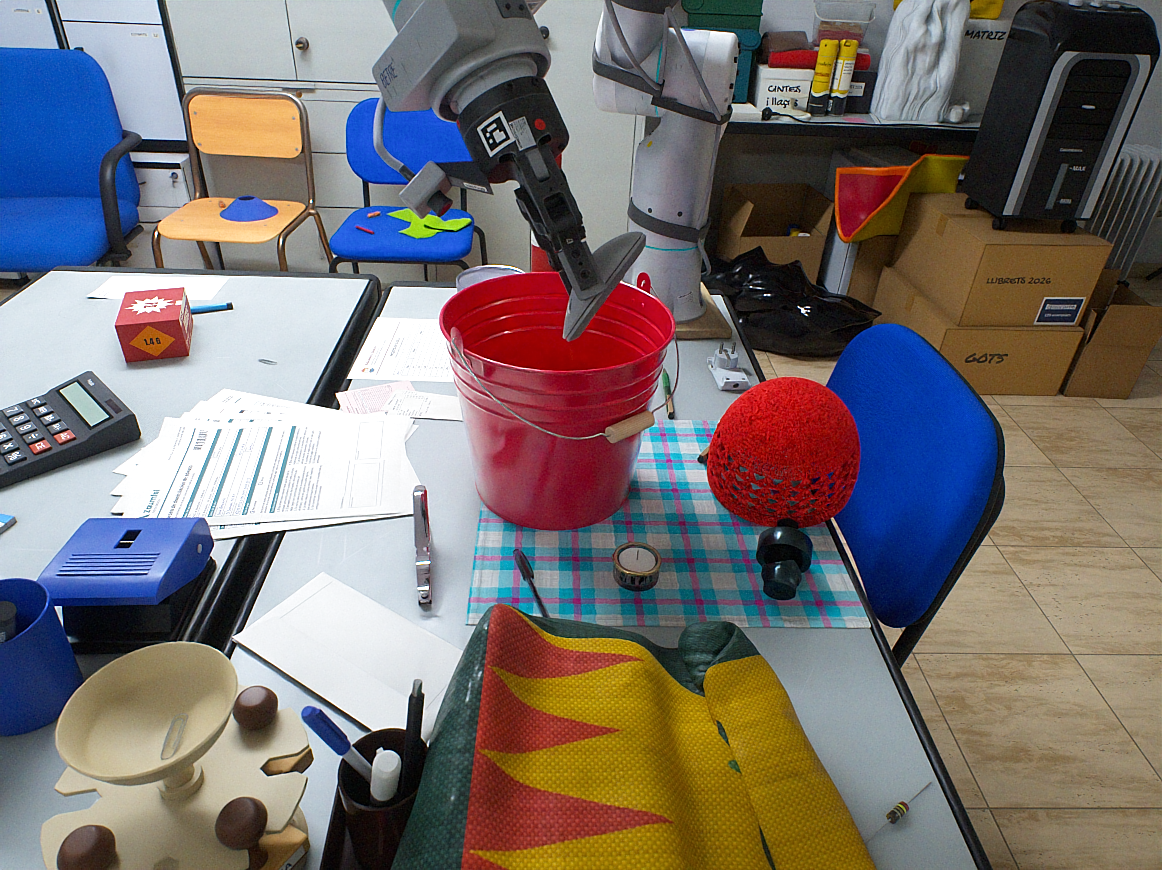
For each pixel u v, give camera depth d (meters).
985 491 0.858
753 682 0.617
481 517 0.880
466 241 2.486
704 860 0.508
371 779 0.489
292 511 0.873
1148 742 1.542
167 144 2.873
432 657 0.707
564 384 0.734
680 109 1.122
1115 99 2.260
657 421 1.065
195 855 0.460
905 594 0.933
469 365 0.761
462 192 2.739
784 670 0.717
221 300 1.338
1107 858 1.342
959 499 0.865
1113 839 1.371
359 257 2.426
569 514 0.852
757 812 0.544
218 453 0.959
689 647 0.655
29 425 0.956
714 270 2.878
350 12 2.643
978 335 2.560
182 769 0.440
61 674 0.636
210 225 2.575
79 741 0.449
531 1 0.650
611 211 3.043
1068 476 2.300
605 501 0.864
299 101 2.672
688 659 0.651
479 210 3.028
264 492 0.899
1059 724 1.569
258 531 0.844
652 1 1.021
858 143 3.242
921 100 2.798
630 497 0.921
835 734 0.662
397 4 0.561
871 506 1.081
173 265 3.027
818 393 0.877
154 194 2.875
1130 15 2.181
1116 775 1.477
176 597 0.718
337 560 0.815
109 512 0.865
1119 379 2.661
